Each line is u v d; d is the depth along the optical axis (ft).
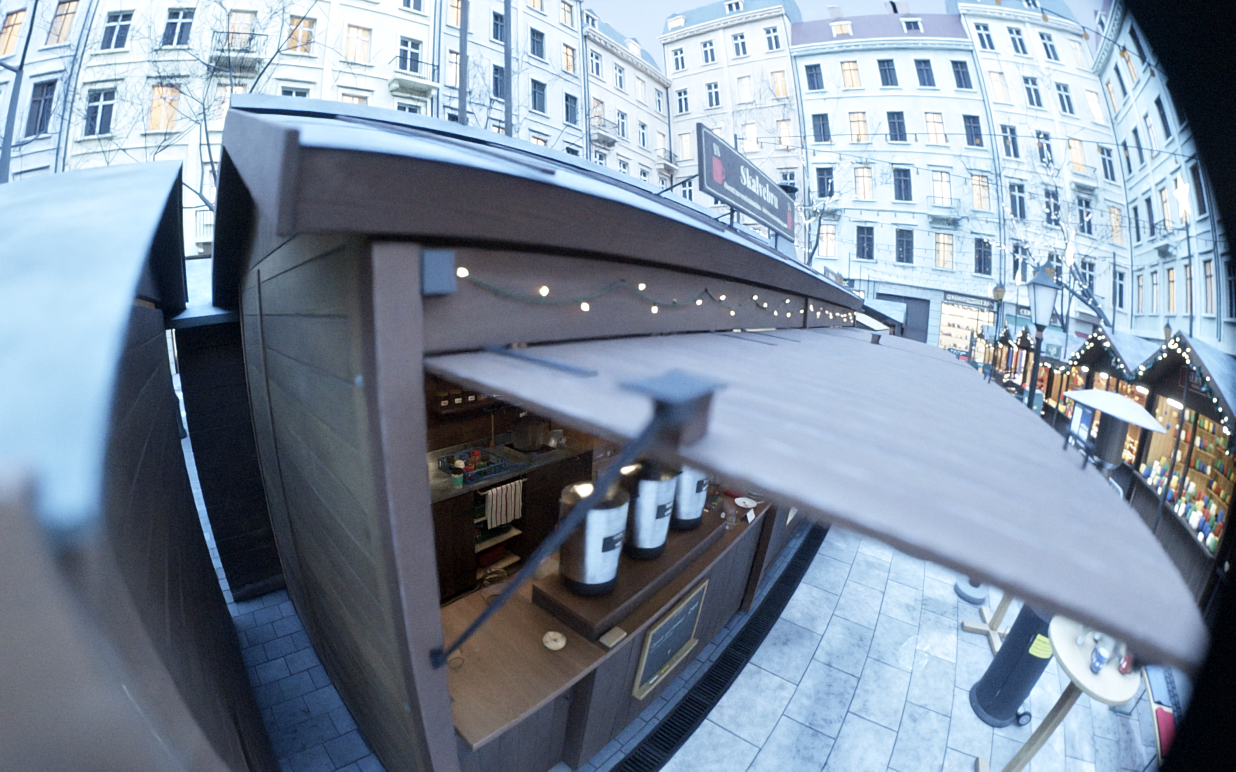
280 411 5.218
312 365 3.488
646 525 5.996
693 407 1.132
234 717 3.533
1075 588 0.366
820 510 0.908
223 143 4.147
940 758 3.760
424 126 5.422
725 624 8.950
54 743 0.269
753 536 8.389
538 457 11.456
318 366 3.333
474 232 2.269
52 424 0.392
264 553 9.851
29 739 0.242
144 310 4.339
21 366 0.451
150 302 6.072
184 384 7.997
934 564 0.668
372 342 2.169
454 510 9.831
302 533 5.598
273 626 8.925
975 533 0.678
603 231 2.842
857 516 0.831
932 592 8.191
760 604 9.442
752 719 6.234
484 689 4.320
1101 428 2.642
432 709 2.909
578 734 5.500
